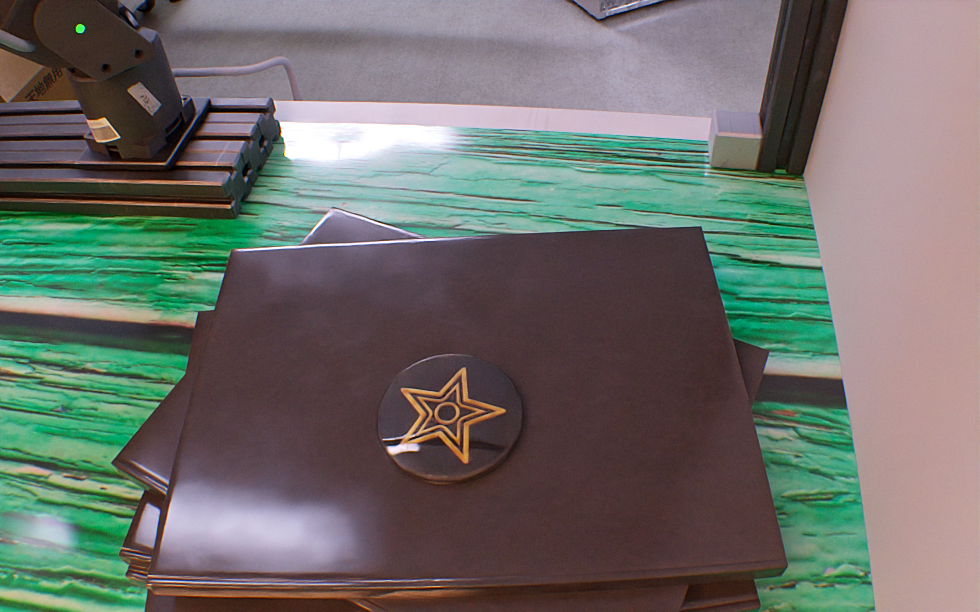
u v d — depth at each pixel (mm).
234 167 460
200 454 297
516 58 1903
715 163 478
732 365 314
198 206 463
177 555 268
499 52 1926
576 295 343
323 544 270
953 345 250
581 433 296
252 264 365
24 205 482
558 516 274
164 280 438
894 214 314
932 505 254
